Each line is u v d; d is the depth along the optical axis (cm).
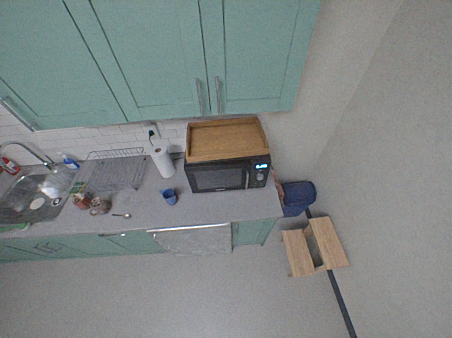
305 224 193.5
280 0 50.2
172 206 110.5
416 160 78.3
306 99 115.2
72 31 49.6
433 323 73.5
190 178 101.5
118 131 118.3
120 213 107.2
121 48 55.6
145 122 115.3
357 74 103.9
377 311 105.2
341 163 133.8
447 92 64.0
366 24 83.1
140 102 71.5
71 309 143.0
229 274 162.9
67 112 70.7
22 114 67.8
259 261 170.0
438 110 67.7
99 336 132.2
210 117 118.3
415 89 75.7
